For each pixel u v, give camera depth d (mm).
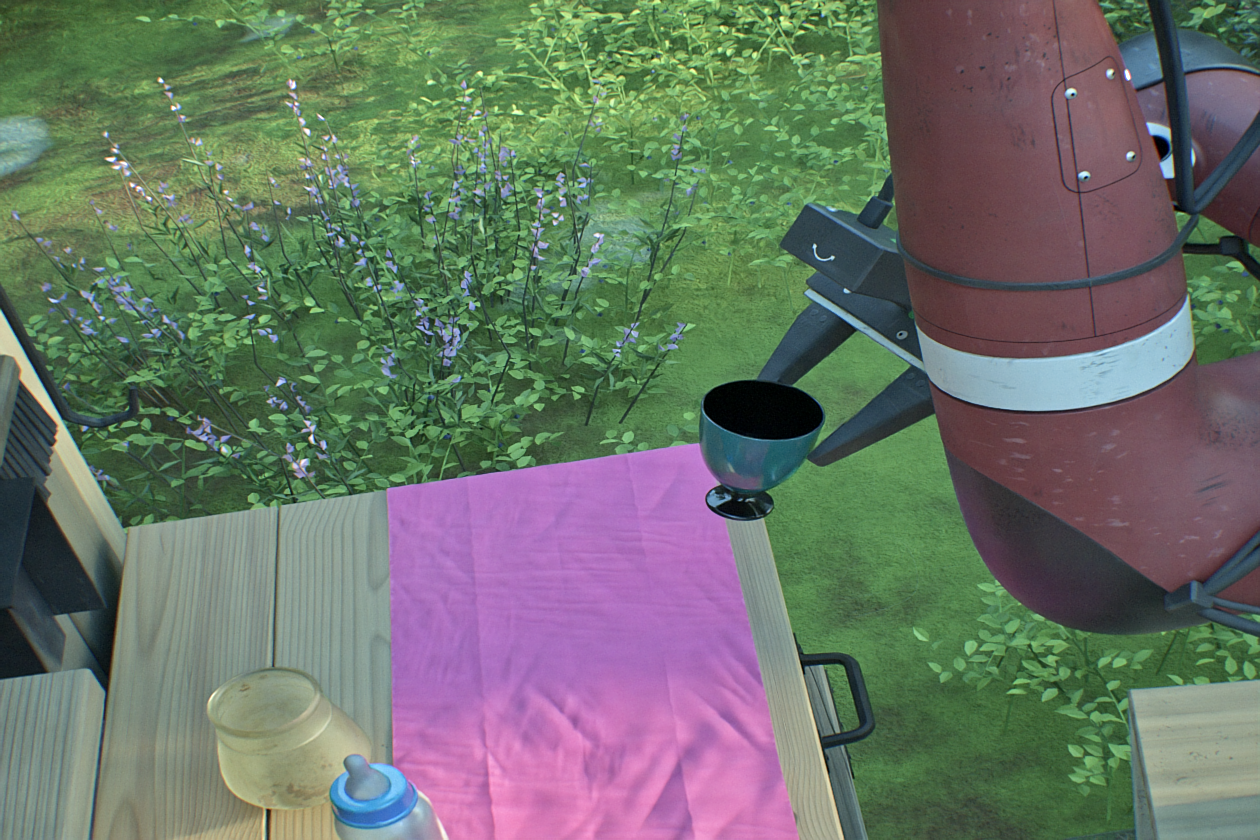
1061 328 885
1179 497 942
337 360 2626
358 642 1485
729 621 1449
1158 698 1313
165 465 2605
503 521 1568
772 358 1233
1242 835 1217
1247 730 1281
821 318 1226
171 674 1484
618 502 1567
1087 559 958
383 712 1425
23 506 1201
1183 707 1304
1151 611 977
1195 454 941
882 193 1147
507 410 2717
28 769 891
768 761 1341
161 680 1481
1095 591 970
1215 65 1142
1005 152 837
